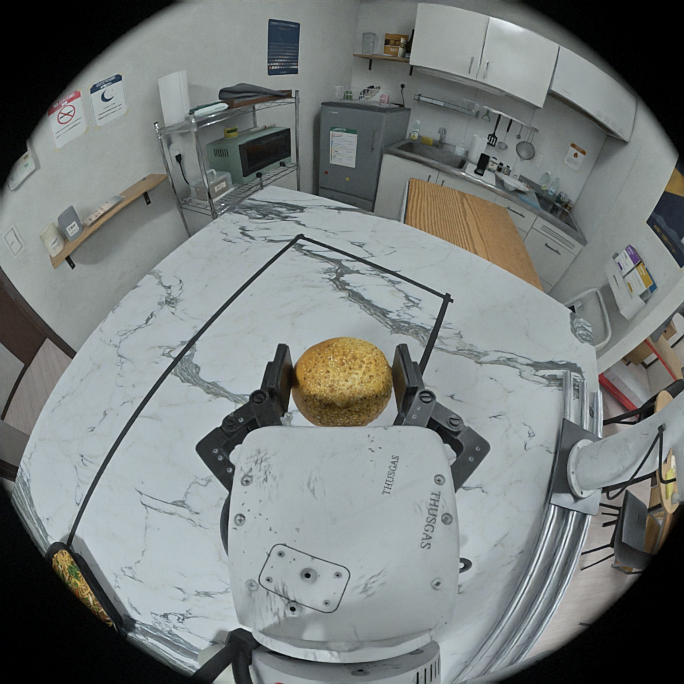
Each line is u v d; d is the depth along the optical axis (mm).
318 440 109
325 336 471
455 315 526
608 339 723
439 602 52
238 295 511
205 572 225
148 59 308
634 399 1193
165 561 217
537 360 478
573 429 361
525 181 1448
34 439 235
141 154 619
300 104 1216
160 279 527
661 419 148
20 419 782
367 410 167
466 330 506
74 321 650
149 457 311
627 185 620
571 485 292
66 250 439
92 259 649
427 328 500
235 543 69
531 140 1178
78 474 247
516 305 566
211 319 472
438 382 436
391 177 1537
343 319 496
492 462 357
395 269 588
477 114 1240
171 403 370
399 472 96
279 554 66
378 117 1206
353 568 63
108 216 546
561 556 223
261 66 776
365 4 721
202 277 535
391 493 88
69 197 419
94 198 532
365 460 100
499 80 795
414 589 56
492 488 331
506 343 496
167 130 652
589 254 1049
